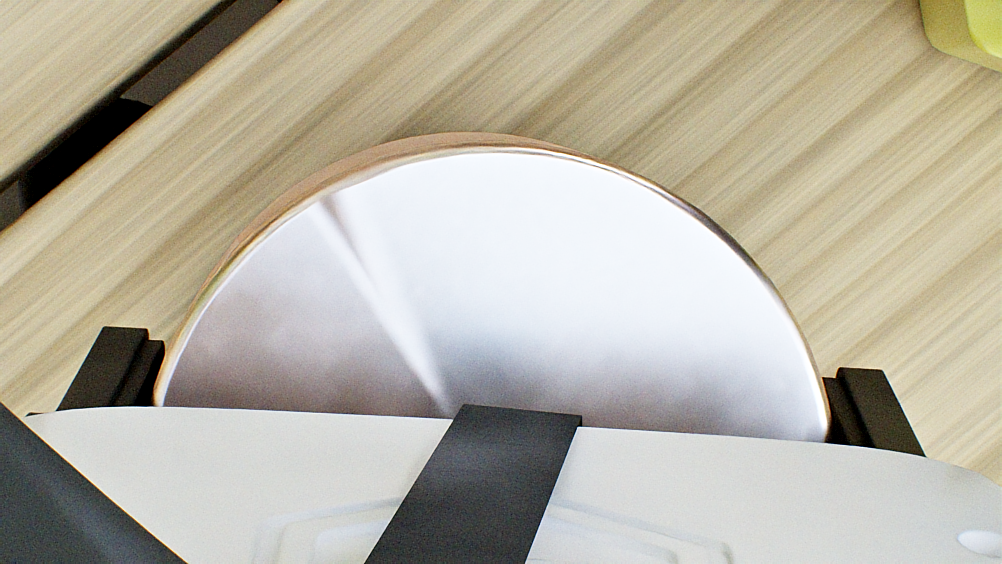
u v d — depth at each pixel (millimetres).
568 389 267
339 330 265
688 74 325
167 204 322
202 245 323
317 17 321
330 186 263
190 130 321
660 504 205
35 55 319
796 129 327
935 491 215
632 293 266
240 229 323
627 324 267
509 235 265
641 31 324
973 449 332
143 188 322
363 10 321
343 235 264
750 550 197
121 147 321
